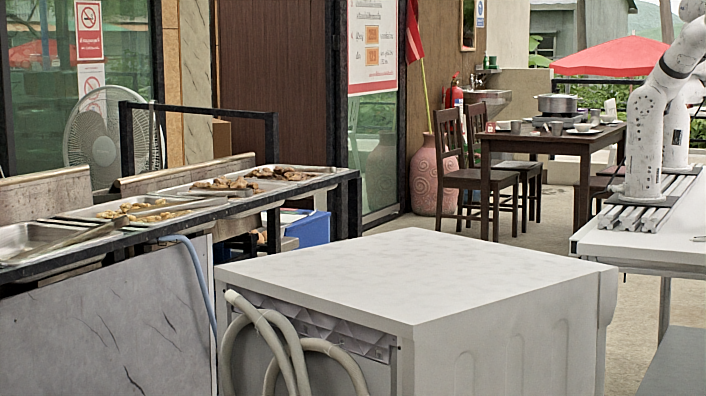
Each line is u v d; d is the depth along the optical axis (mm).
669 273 2303
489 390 1860
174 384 2524
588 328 2070
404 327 1707
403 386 1732
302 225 4171
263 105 7654
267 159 3482
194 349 2594
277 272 2069
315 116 7460
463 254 2228
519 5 9834
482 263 2140
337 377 1866
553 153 5944
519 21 9871
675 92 2718
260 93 7650
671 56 2588
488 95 8240
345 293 1899
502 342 1870
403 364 1725
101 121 4122
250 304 2005
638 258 2319
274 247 3526
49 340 2105
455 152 6608
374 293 1898
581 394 2082
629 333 4492
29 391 2062
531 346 1937
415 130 7583
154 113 3721
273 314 1962
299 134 7548
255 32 7586
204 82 5614
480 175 6388
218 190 2837
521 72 8848
